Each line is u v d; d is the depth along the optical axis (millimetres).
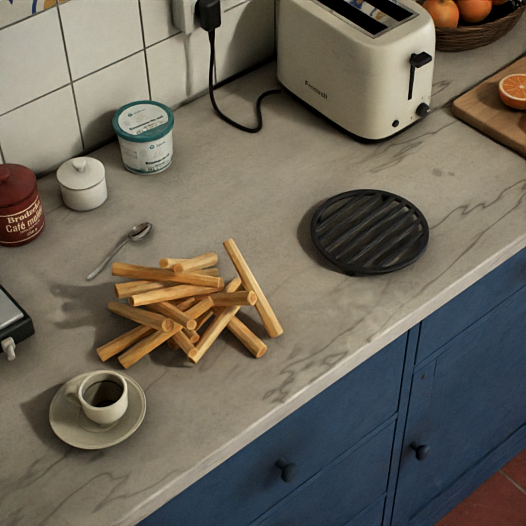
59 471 1290
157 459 1301
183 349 1376
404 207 1616
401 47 1609
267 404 1357
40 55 1544
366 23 1664
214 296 1417
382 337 1443
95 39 1598
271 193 1642
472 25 1955
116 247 1562
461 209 1612
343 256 1544
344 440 1623
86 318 1464
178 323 1355
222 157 1705
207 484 1397
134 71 1689
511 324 1845
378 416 1660
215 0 1640
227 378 1388
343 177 1667
